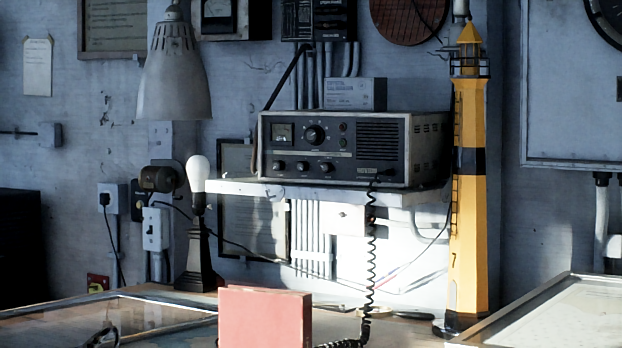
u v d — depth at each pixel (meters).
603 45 2.152
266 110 2.591
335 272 2.783
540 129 2.242
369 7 2.655
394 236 2.676
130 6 3.138
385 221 2.651
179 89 2.388
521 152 2.271
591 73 2.170
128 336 2.252
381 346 2.222
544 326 1.999
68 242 3.358
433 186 2.396
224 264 2.996
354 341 2.204
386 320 2.488
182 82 2.391
